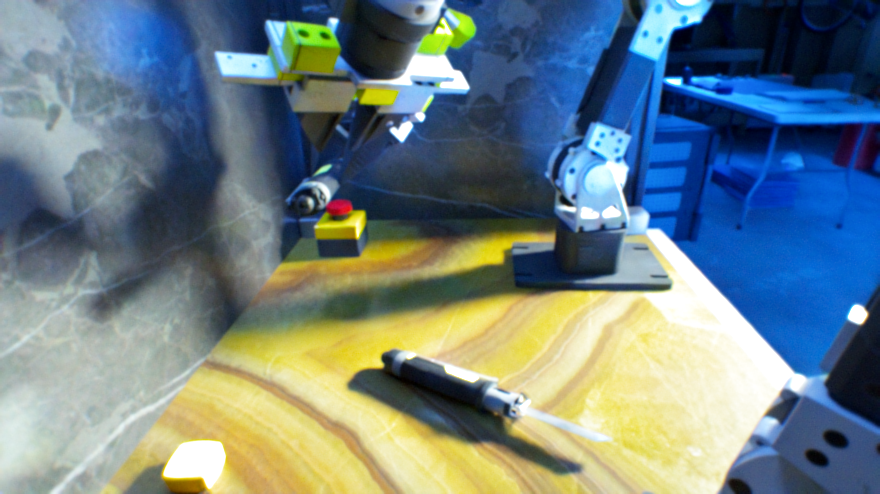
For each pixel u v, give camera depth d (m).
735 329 0.526
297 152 0.775
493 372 0.473
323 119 0.348
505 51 0.724
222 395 0.457
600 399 0.433
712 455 0.371
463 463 0.375
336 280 0.662
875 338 0.131
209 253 0.521
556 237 0.672
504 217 0.849
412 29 0.286
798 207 3.111
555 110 0.759
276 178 0.704
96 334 0.361
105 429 0.368
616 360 0.482
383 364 0.491
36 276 0.310
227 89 0.562
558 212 0.651
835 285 2.196
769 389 0.435
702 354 0.485
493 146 0.792
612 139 0.549
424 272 0.674
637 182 0.766
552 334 0.527
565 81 0.738
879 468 0.139
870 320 0.133
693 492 0.343
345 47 0.304
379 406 0.436
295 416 0.428
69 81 0.337
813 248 2.555
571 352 0.497
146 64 0.420
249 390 0.462
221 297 0.545
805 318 1.967
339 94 0.326
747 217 2.988
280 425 0.419
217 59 0.286
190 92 0.487
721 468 0.360
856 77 5.305
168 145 0.451
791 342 1.826
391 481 0.362
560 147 0.603
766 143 4.720
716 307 0.568
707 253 2.551
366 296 0.619
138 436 0.405
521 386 0.453
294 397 0.451
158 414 0.431
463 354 0.501
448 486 0.357
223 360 0.507
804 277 2.276
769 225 2.861
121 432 0.385
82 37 0.349
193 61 0.492
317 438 0.404
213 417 0.431
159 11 0.437
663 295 0.592
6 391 0.288
